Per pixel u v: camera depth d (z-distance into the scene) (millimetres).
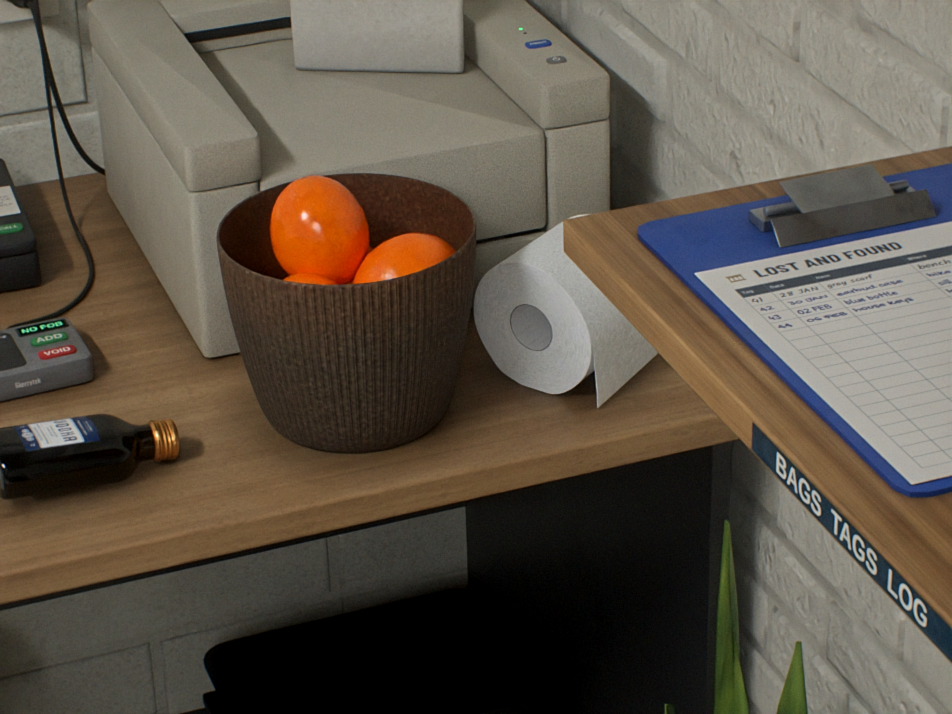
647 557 2115
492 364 1937
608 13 2101
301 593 2601
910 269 1328
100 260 2124
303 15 2072
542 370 1885
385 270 1780
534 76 1970
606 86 1971
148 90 1968
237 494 1775
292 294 1731
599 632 2277
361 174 1888
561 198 2003
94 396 1910
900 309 1288
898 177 1436
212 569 2547
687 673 2077
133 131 2053
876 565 1099
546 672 2459
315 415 1794
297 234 1786
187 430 1859
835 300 1299
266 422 1866
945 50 1560
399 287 1732
